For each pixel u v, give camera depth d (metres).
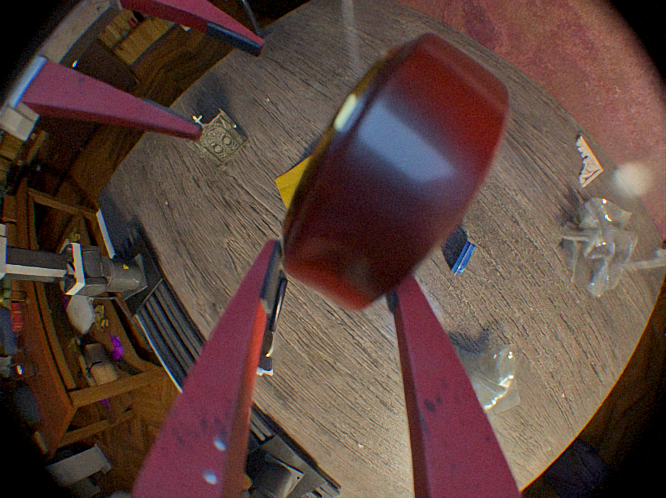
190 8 0.081
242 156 0.520
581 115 0.394
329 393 0.410
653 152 0.254
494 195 0.426
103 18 0.076
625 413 0.718
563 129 0.421
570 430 0.307
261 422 0.389
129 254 0.487
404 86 0.056
